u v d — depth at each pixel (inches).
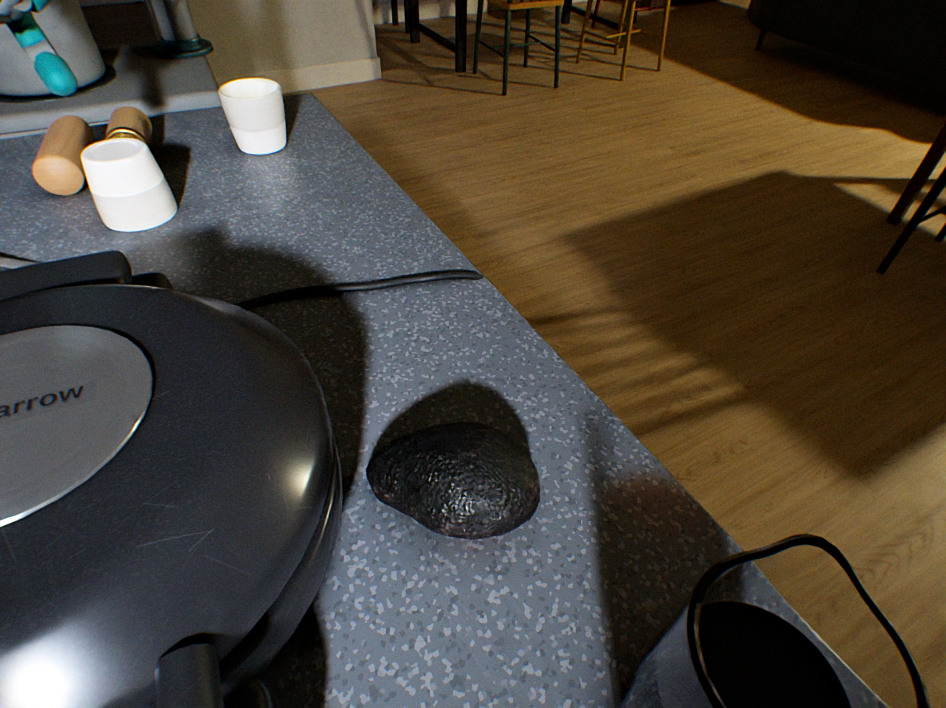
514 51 154.69
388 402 14.73
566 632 10.76
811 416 63.35
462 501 10.76
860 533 53.10
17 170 22.90
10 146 24.39
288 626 8.74
